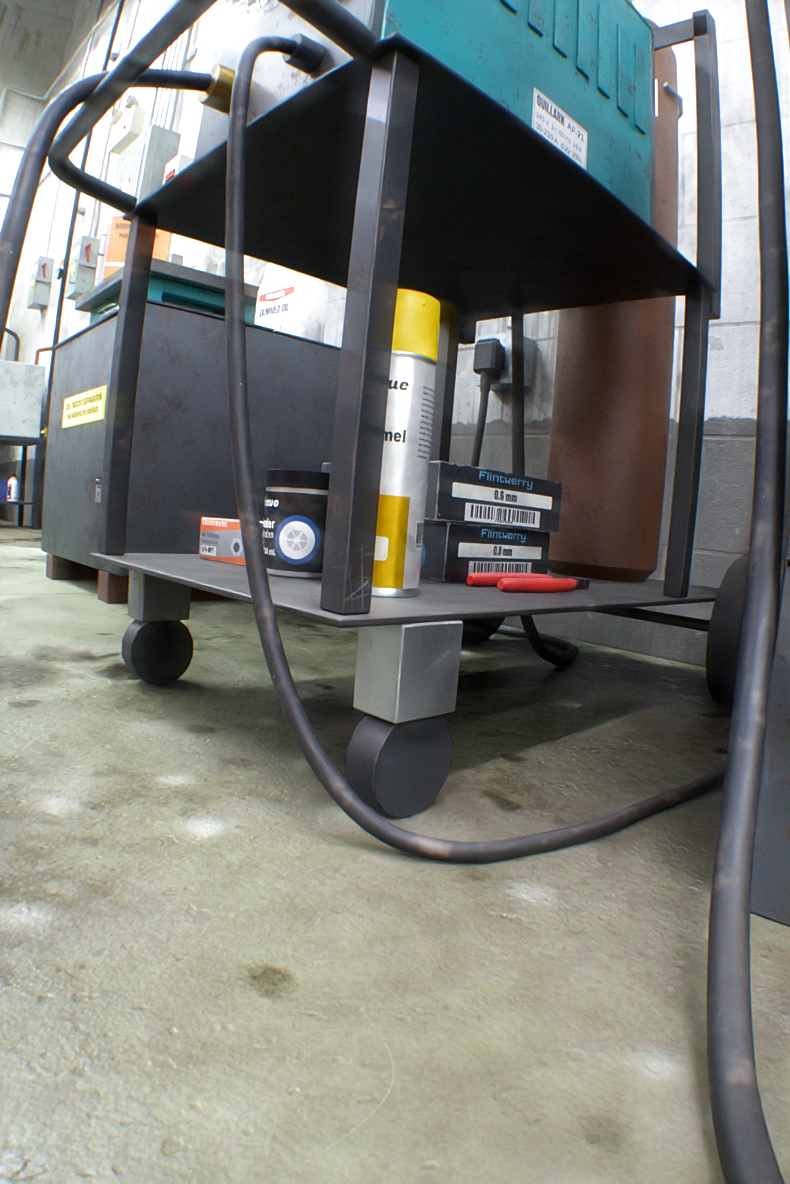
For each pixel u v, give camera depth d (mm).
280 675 425
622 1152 194
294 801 485
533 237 667
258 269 2119
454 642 472
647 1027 263
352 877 385
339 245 735
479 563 740
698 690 965
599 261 708
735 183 1051
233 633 1110
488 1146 198
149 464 1251
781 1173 176
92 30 3642
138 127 2852
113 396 672
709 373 1123
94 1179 161
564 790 549
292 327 1556
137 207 631
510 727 720
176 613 747
